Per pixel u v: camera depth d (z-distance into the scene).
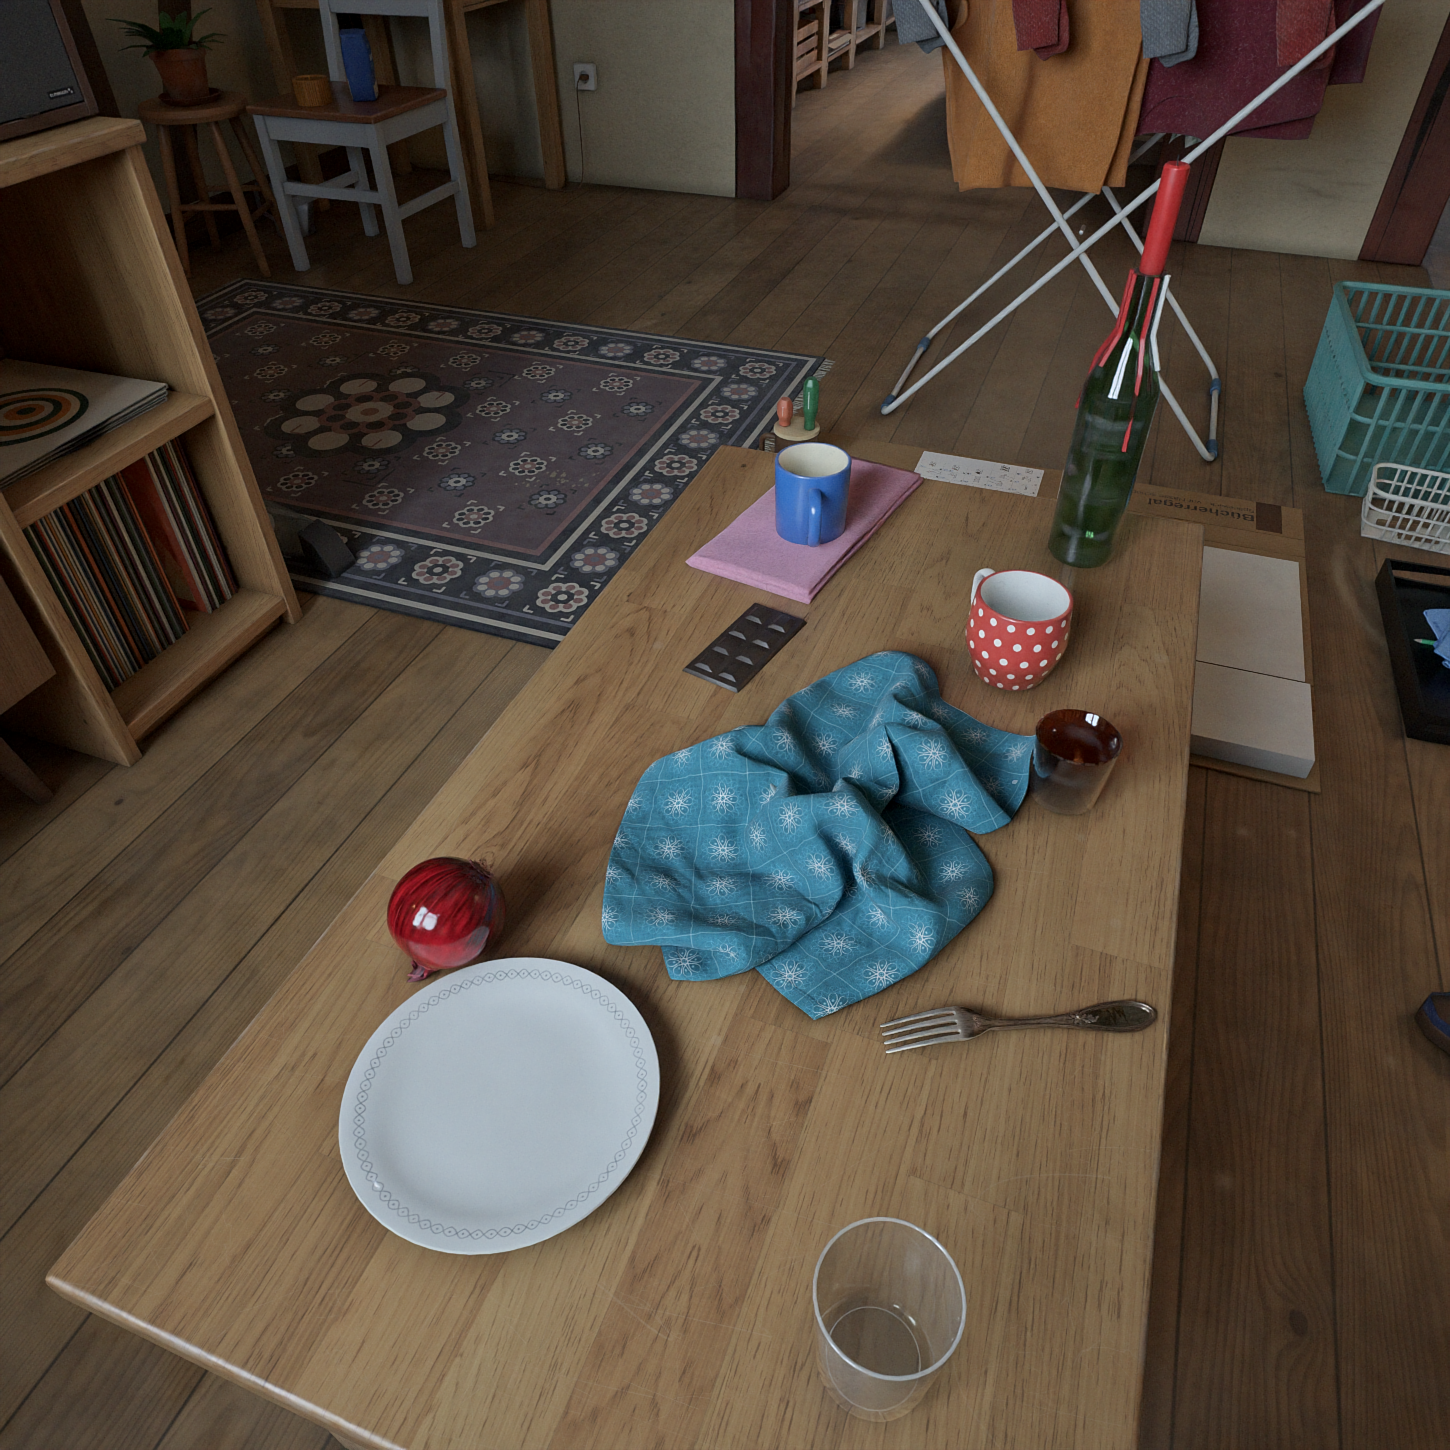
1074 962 0.747
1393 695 1.656
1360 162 3.039
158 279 1.435
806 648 1.024
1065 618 0.916
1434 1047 1.191
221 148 2.948
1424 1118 1.127
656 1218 0.615
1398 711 1.627
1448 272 3.113
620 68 3.603
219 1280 0.590
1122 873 0.808
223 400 1.560
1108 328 2.800
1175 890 0.796
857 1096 0.672
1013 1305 0.577
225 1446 0.911
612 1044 0.688
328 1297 0.583
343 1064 0.691
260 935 1.324
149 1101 1.155
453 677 1.710
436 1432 0.534
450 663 1.737
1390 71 2.885
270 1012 0.722
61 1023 1.230
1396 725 1.603
